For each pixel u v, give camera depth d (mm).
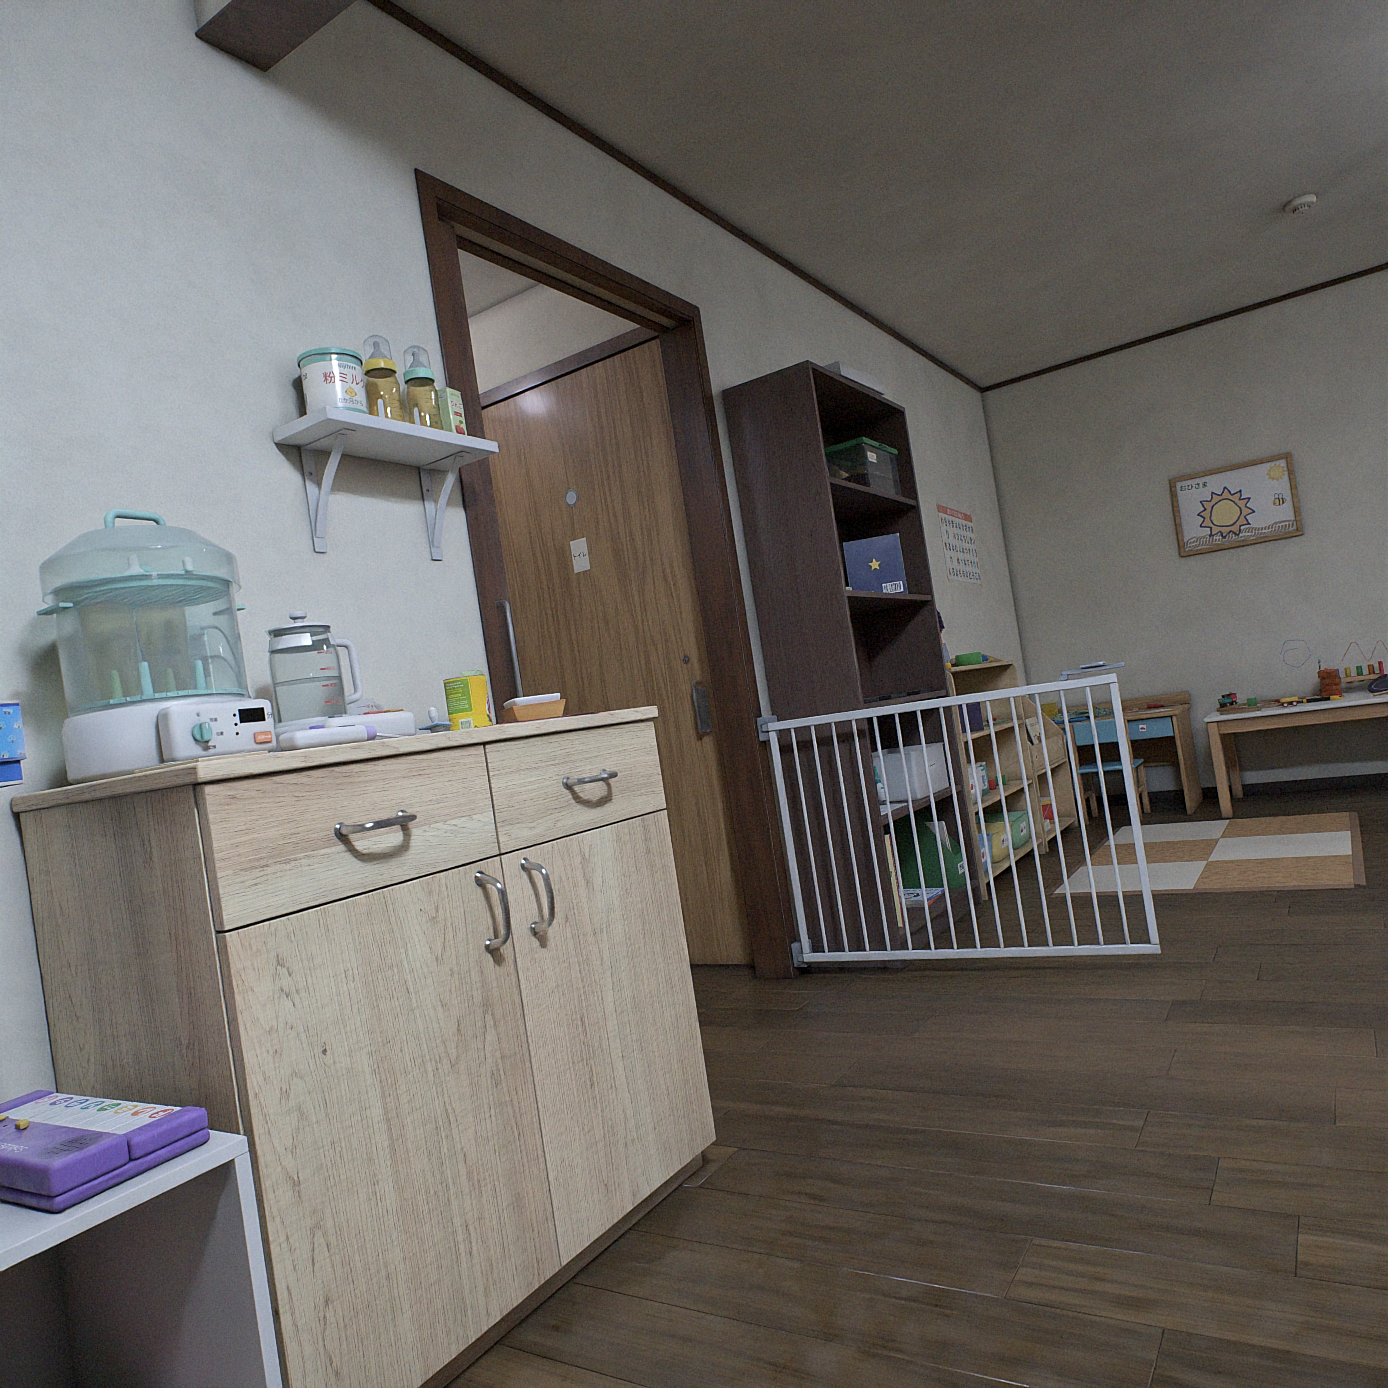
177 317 1617
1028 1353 1188
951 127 2920
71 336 1472
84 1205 900
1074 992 2458
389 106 2080
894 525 3630
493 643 2107
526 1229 1394
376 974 1247
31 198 1452
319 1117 1155
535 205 2448
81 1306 1195
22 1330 1181
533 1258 1398
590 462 3383
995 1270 1363
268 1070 1112
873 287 3990
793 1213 1598
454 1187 1301
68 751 1257
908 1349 1228
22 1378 1174
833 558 2937
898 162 3070
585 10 2224
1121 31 2591
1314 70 2912
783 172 3026
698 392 3008
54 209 1477
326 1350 1123
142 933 1180
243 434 1688
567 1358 1313
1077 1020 2263
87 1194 910
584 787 1628
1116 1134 1697
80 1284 1193
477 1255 1317
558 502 3468
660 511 3245
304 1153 1134
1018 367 5339
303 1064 1148
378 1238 1198
